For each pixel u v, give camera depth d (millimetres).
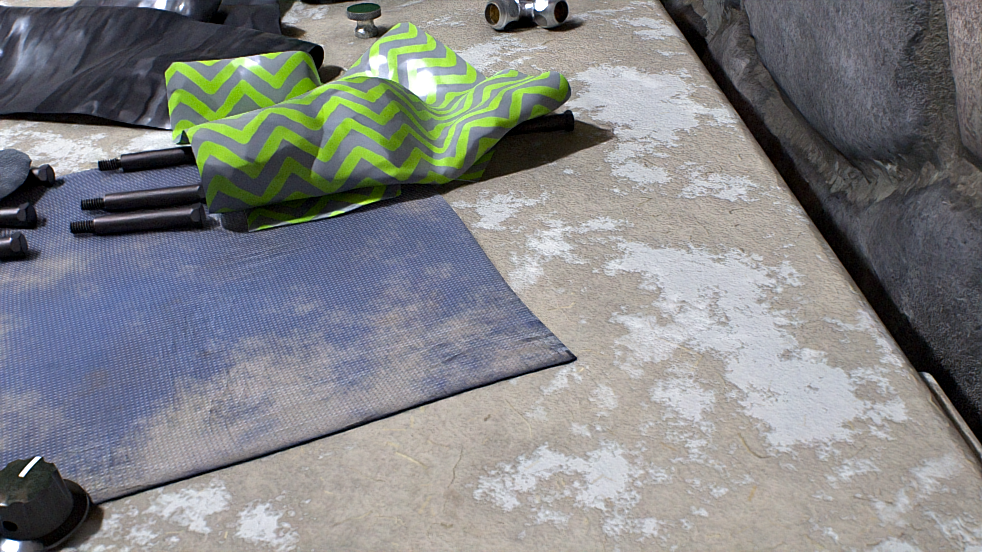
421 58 608
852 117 633
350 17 703
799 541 293
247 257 448
